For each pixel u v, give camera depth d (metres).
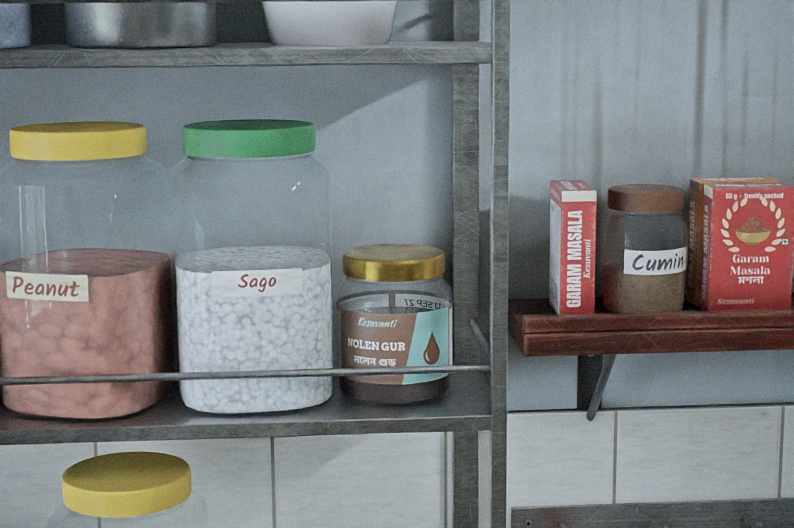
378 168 1.163
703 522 1.232
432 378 1.055
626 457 1.219
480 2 1.144
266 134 1.001
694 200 1.149
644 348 1.074
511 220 1.180
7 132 1.133
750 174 1.189
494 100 0.981
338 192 1.164
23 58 0.951
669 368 1.216
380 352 1.042
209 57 0.961
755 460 1.229
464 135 1.143
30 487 1.181
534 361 1.205
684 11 1.159
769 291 1.114
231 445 1.188
